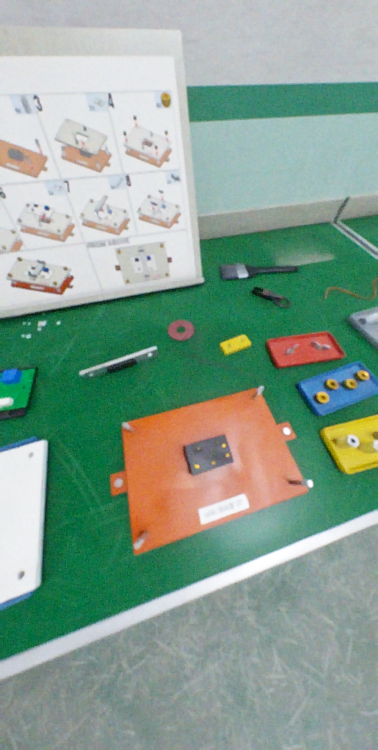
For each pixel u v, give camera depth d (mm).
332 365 345
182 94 297
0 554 204
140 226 368
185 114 309
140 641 660
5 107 265
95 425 289
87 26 272
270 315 405
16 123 274
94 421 292
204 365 343
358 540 797
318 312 411
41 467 245
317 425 292
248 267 472
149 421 281
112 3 264
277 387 322
